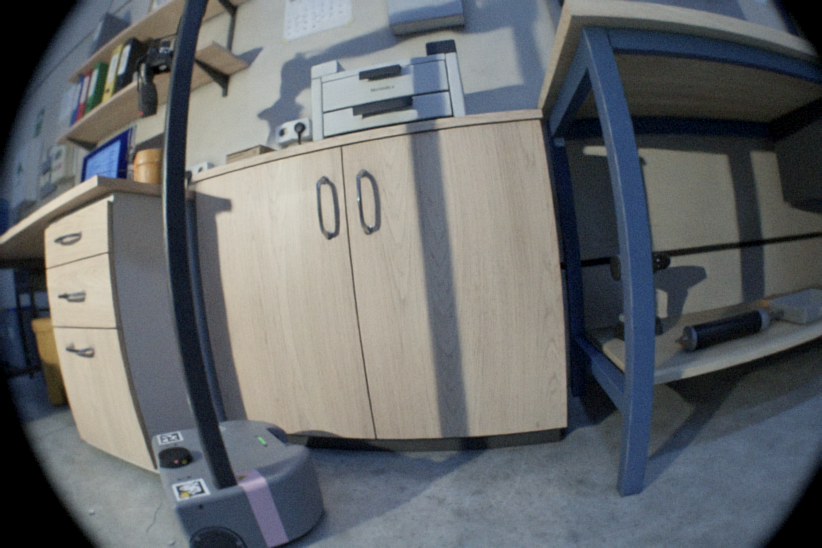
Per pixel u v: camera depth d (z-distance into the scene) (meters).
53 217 0.723
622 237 0.603
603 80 0.577
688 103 0.941
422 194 0.873
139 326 0.749
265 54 1.394
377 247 0.892
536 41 1.238
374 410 0.908
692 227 1.180
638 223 0.579
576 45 0.656
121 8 1.581
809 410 0.577
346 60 1.342
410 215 0.879
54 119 1.705
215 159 1.439
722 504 0.448
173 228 0.489
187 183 1.395
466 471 0.821
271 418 0.953
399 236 0.884
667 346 0.819
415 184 0.875
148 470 0.750
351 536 0.592
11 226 1.872
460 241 0.865
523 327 0.851
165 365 0.818
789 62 0.497
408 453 0.943
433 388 0.885
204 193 0.962
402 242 0.883
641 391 0.585
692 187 1.174
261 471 0.565
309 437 0.992
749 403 0.768
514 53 1.252
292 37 1.372
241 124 1.416
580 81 0.706
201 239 0.967
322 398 0.927
